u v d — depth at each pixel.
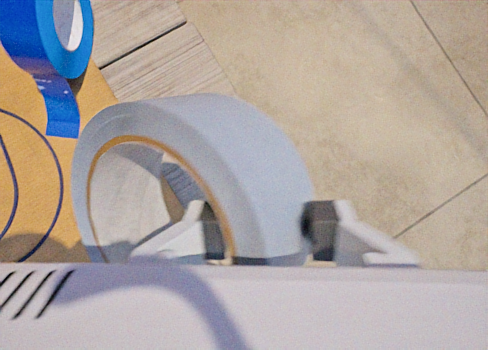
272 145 0.124
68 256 0.302
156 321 0.065
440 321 0.062
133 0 0.335
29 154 0.308
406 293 0.069
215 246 0.117
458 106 1.282
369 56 1.271
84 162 0.143
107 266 0.081
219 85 0.334
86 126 0.135
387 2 1.300
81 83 0.318
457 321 0.062
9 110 0.310
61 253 0.301
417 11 1.307
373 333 0.061
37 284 0.076
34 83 0.314
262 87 1.221
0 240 0.298
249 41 1.235
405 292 0.069
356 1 1.289
